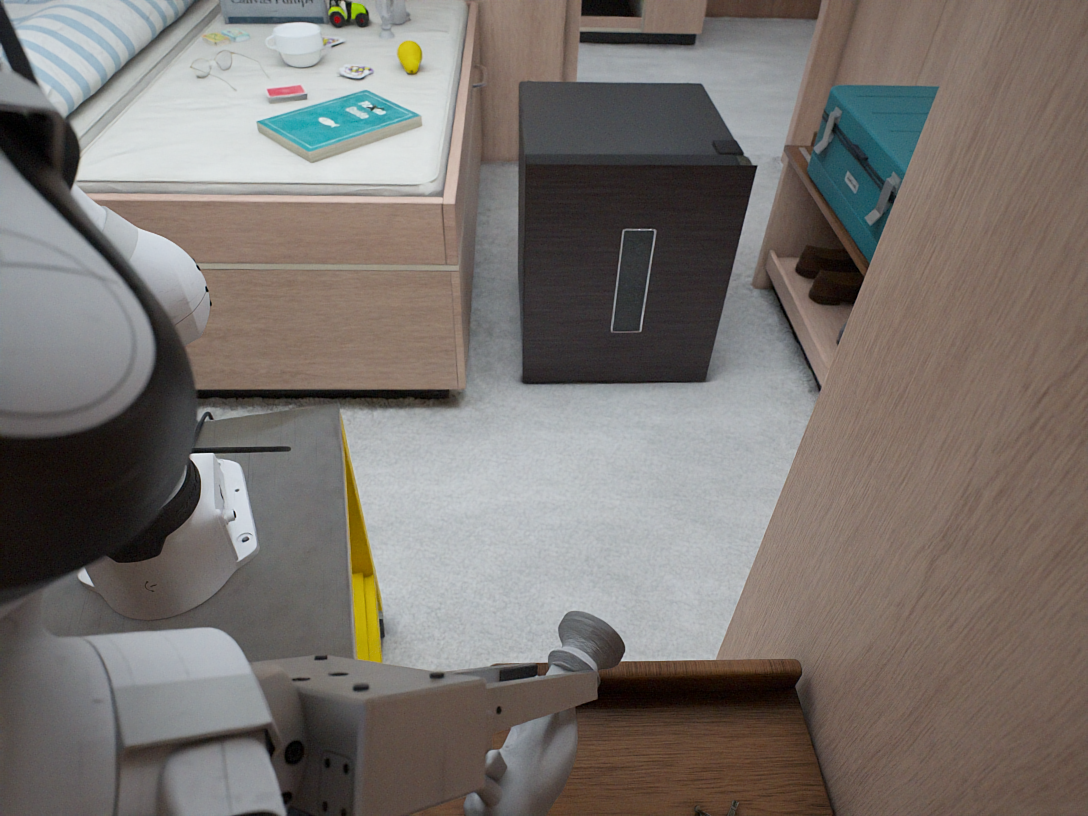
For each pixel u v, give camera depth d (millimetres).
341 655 748
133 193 1454
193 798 216
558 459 1742
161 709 224
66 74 1598
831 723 496
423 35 2124
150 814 213
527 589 1478
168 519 712
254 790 230
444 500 1641
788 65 3863
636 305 1773
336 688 277
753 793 490
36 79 202
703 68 3790
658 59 3872
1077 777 281
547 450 1763
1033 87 304
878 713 432
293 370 1737
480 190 2731
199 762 223
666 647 1394
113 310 178
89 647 233
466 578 1493
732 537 1589
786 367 2021
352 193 1471
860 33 2531
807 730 522
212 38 2008
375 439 1773
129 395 173
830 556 497
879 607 431
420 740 271
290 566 824
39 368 157
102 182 1444
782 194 2077
